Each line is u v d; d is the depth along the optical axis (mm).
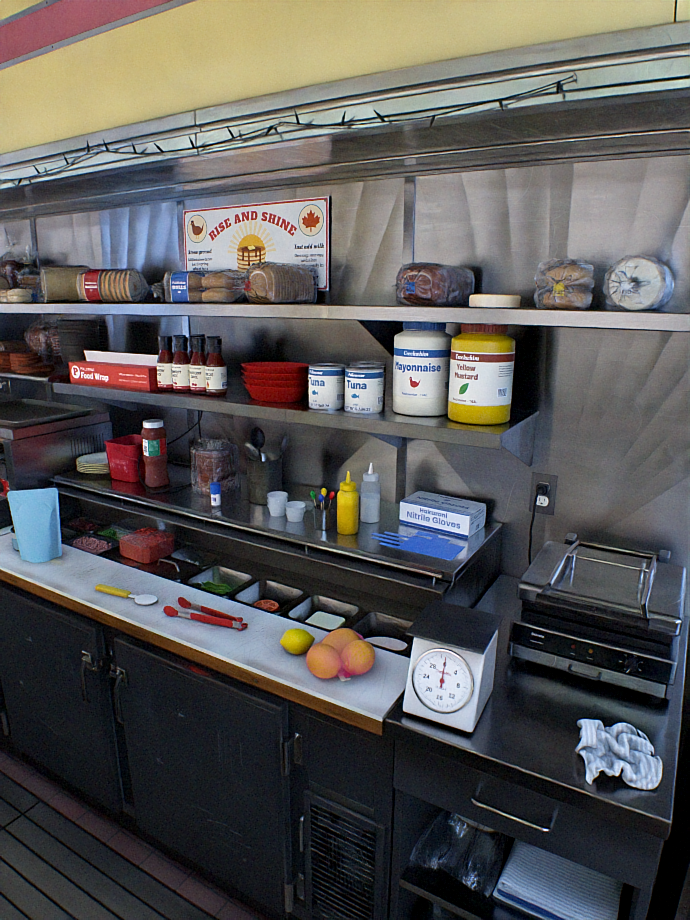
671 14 932
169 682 1510
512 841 1402
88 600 1587
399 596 1629
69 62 1600
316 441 2020
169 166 1596
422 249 1694
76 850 1844
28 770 2165
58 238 2463
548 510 1670
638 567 1293
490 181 1560
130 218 2233
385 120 1203
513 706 1185
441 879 1305
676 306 1407
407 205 1681
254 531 1666
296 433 2055
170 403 1825
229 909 1671
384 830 1284
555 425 1613
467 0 1076
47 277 2066
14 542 1879
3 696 2096
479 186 1577
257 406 1656
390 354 1708
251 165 1588
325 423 1555
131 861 1816
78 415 2241
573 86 1015
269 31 1287
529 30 1041
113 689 1715
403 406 1529
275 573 1792
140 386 1925
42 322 2624
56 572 1746
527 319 1264
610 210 1434
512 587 1689
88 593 1625
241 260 2005
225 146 1409
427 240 1681
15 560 1821
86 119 1629
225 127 1394
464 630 1138
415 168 1608
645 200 1391
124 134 1553
